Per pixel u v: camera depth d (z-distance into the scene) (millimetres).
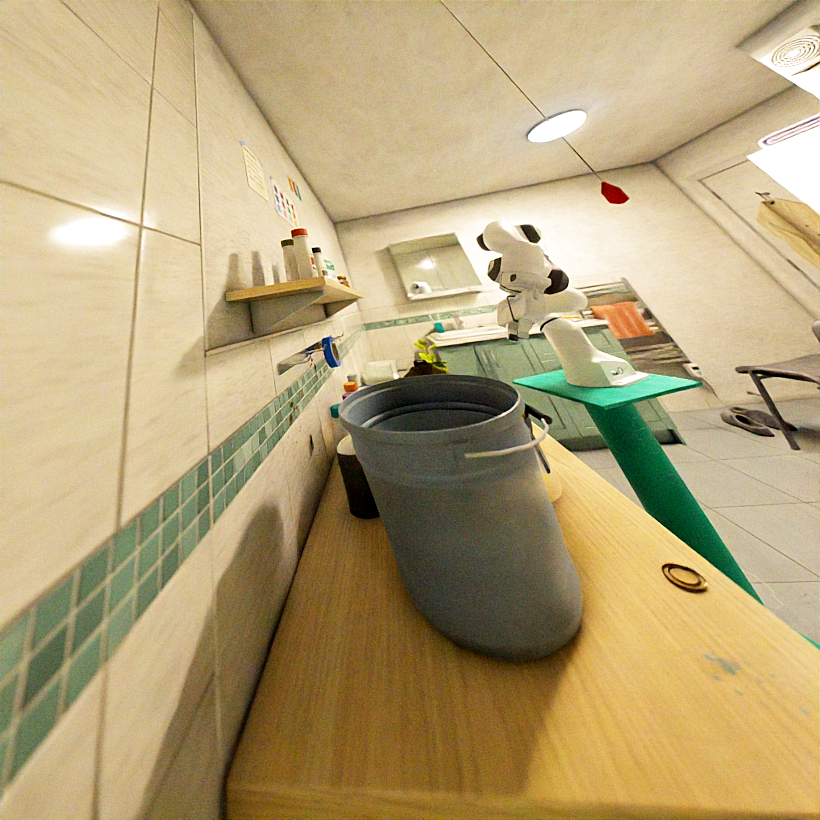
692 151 2371
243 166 803
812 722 207
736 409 1797
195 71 661
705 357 2025
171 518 254
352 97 1303
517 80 1356
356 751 226
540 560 292
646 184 2619
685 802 184
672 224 2434
